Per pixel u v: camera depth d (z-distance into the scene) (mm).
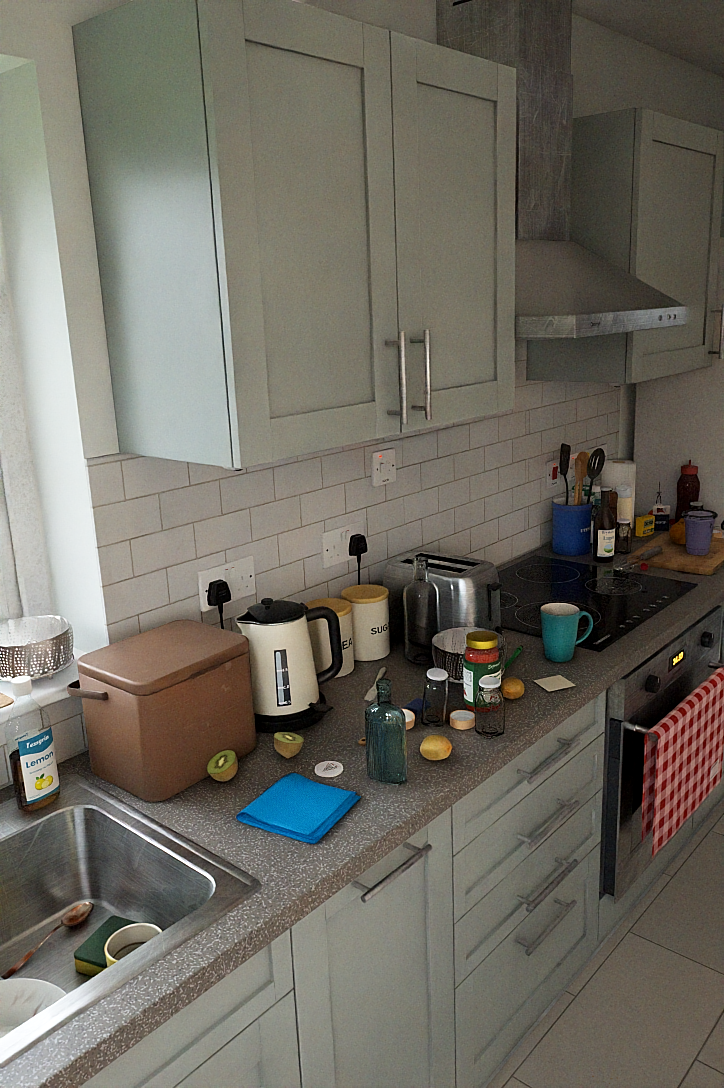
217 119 1275
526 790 1773
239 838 1358
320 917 1326
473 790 1630
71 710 1614
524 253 2043
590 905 2107
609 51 2748
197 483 1759
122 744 1474
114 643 1583
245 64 1298
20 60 1401
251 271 1362
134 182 1417
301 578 2025
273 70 1349
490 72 1747
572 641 1938
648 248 2407
